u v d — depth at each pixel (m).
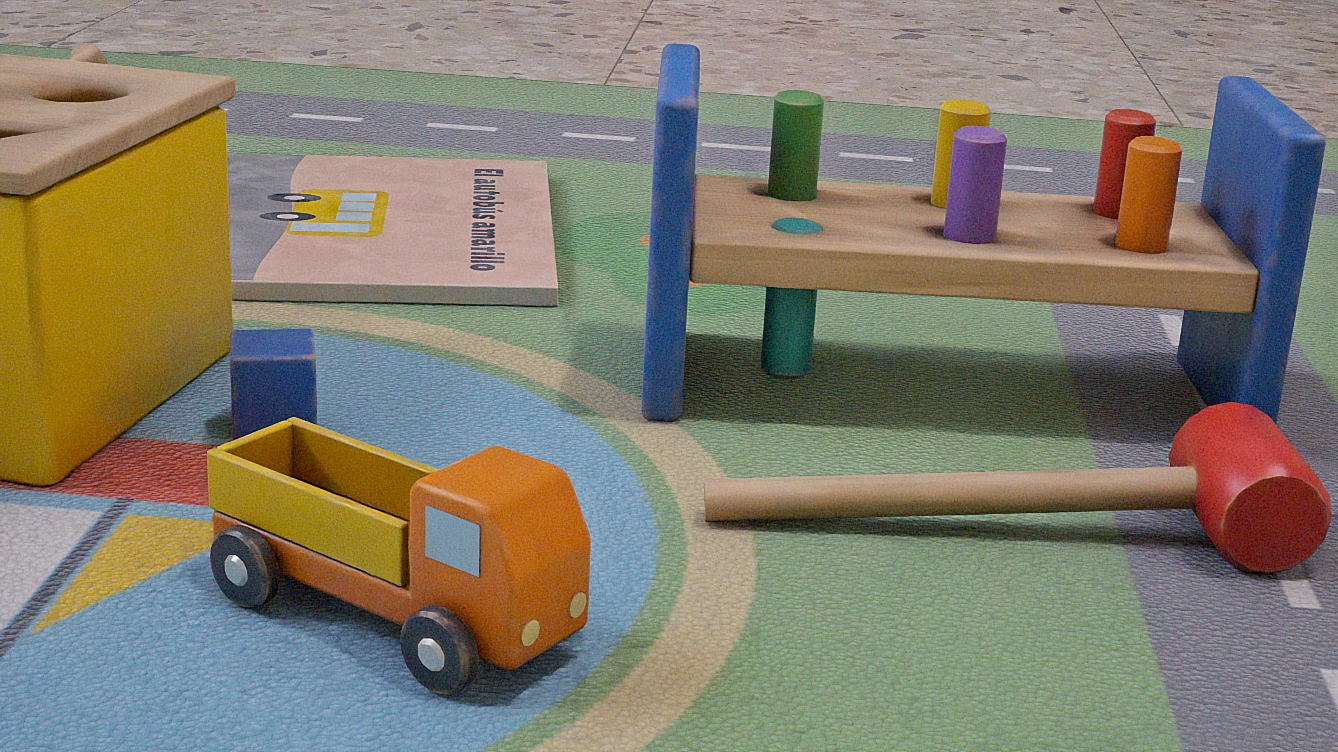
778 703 0.550
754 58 1.427
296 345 0.700
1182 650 0.592
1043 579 0.633
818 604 0.609
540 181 1.022
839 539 0.654
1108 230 0.760
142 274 0.700
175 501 0.653
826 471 0.707
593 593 0.607
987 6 1.697
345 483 0.606
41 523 0.632
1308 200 0.705
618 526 0.654
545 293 0.860
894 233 0.739
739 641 0.583
